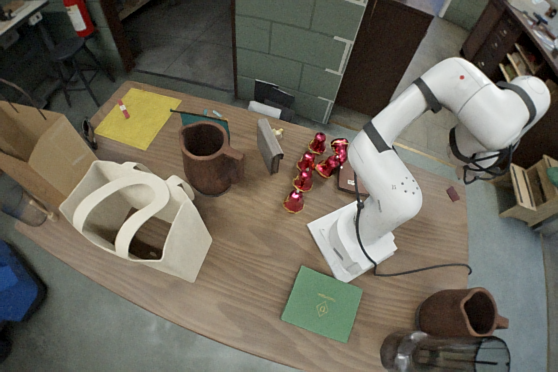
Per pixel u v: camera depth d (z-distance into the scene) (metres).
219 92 1.925
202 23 2.453
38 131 0.465
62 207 0.392
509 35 1.767
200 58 2.130
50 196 0.495
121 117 0.771
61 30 1.708
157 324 1.130
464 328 0.393
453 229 0.681
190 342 1.109
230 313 0.534
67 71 1.840
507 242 1.512
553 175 1.265
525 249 1.495
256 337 0.514
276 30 1.343
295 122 1.834
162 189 0.449
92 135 0.729
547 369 1.058
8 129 0.442
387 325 0.543
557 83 1.368
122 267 0.553
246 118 0.807
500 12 1.895
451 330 0.425
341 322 0.498
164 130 0.759
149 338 1.091
